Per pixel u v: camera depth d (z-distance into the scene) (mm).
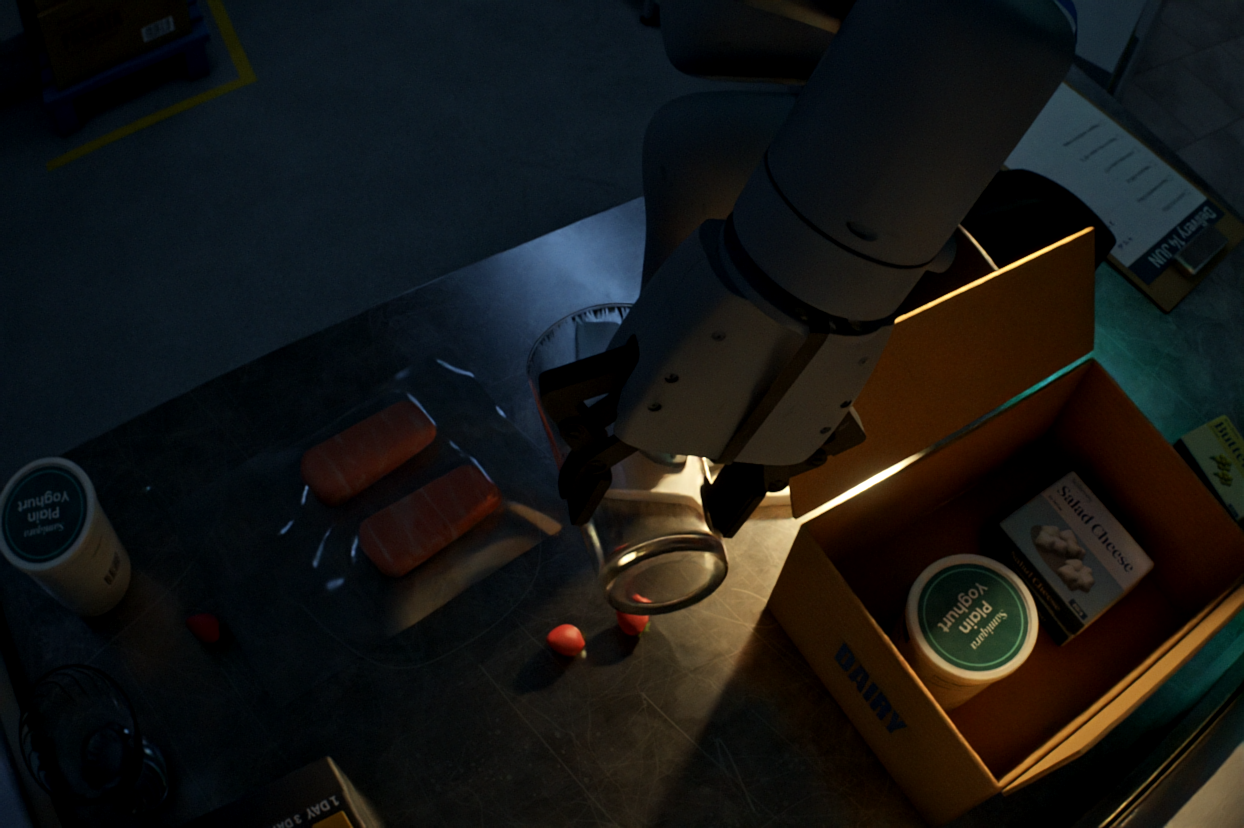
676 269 406
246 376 819
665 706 714
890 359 672
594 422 459
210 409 793
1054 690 757
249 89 2325
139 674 644
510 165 2280
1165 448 765
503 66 2490
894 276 371
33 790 522
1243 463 884
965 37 306
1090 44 1418
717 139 594
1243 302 1070
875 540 810
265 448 782
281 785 572
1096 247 842
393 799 635
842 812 683
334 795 554
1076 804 668
